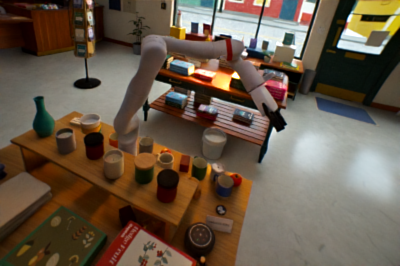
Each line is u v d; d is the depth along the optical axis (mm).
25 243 789
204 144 2330
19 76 3529
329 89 4219
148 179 861
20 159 1135
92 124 1267
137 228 736
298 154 2566
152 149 1251
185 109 2810
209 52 824
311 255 1595
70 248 766
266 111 761
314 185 2152
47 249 769
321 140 2873
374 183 2308
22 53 4459
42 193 914
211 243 818
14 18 3860
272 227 1711
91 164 923
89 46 3295
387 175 2454
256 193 1999
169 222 741
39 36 4251
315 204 1952
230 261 817
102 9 5606
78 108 2908
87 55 3274
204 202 1035
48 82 3459
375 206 2069
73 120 1441
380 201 2131
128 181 869
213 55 833
